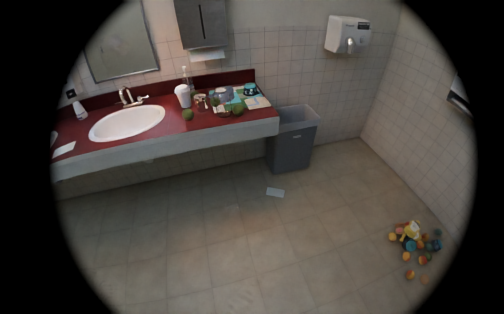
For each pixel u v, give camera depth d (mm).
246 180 1811
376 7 1265
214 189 1736
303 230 1444
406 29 1346
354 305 1061
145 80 1205
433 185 1470
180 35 1011
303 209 1578
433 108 1339
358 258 1275
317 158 2027
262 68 1398
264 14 1144
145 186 1761
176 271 1222
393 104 1716
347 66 1583
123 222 1477
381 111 1880
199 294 1123
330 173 1869
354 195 1673
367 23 1173
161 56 1139
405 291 1083
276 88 1546
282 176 1845
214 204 1619
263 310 1064
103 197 1656
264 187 1749
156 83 1223
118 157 937
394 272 1185
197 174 1872
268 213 1554
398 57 1522
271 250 1337
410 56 1405
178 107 1157
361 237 1388
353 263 1252
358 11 1266
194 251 1328
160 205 1609
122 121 1173
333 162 1981
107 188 1714
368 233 1409
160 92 1273
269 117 1057
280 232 1435
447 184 1337
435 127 1359
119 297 1061
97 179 1607
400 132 1712
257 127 1078
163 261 1267
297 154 1745
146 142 932
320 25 1284
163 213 1552
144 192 1709
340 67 1572
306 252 1322
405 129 1650
